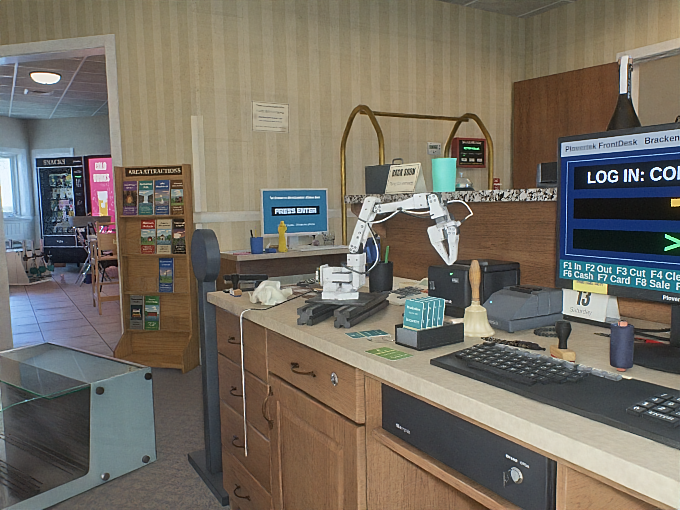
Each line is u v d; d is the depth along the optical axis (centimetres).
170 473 226.8
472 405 84.0
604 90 433.6
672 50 398.8
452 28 463.3
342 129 418.2
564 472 76.8
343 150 405.2
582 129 449.3
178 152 369.3
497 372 90.3
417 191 191.7
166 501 205.4
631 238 105.1
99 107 912.1
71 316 555.0
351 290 146.4
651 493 61.1
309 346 128.1
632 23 422.0
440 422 99.7
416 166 187.0
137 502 205.2
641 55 416.2
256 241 348.7
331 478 128.7
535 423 74.3
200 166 366.2
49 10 381.8
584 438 69.4
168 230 370.5
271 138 390.5
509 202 167.3
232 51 372.3
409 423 107.5
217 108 370.0
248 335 166.7
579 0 458.1
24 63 624.4
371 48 425.8
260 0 379.5
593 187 111.2
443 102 464.1
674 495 59.0
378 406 119.7
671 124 97.6
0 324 424.2
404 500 125.1
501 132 499.2
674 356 97.9
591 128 443.7
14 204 1020.1
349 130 399.0
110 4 370.6
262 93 384.9
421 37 448.3
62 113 964.5
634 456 64.4
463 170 480.2
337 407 124.0
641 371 95.3
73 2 376.9
